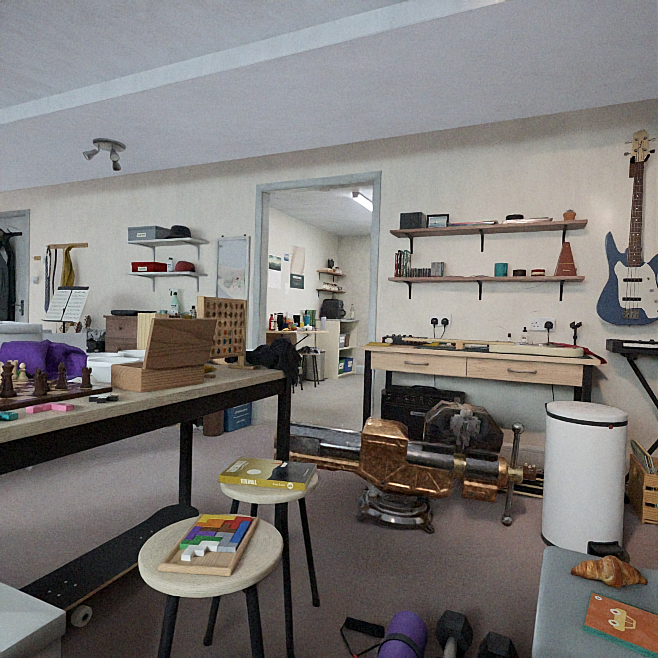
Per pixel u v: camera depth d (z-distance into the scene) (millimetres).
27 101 2572
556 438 1894
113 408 990
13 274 5149
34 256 5012
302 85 2110
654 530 2097
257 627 903
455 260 3119
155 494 2322
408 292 3260
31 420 837
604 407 1914
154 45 1984
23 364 1211
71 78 2296
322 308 6870
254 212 3807
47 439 897
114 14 1787
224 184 3933
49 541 1832
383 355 2745
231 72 2017
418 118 2422
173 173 4174
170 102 2327
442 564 1745
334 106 2312
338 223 6459
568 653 826
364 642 1318
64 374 1103
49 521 2002
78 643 1284
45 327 4969
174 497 2291
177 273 3860
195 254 4079
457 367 2561
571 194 2819
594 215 2769
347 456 2125
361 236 7314
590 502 1803
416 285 3235
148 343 1124
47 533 1896
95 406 970
